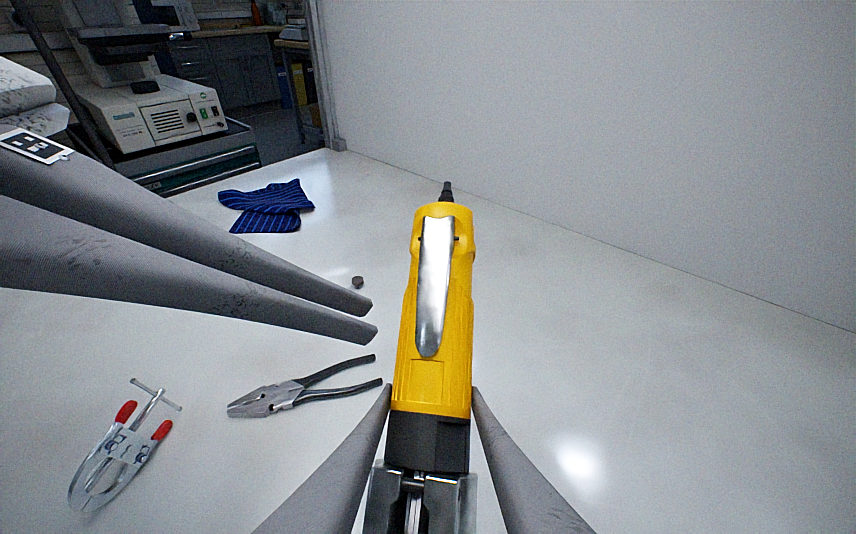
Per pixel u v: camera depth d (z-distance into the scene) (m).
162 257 0.108
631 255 0.697
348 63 1.022
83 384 0.479
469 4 0.705
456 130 0.866
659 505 0.355
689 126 0.554
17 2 0.601
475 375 0.481
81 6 1.251
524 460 0.104
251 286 0.123
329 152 1.197
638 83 0.574
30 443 0.415
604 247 0.721
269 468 0.389
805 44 0.440
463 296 0.178
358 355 0.511
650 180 0.625
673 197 0.612
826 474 0.376
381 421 0.142
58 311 0.594
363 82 1.015
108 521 0.351
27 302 0.613
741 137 0.519
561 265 0.675
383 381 0.476
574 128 0.674
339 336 0.147
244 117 4.198
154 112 1.231
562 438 0.411
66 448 0.410
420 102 0.904
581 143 0.677
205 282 0.113
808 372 0.477
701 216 0.597
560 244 0.732
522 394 0.457
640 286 0.623
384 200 0.904
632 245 0.698
